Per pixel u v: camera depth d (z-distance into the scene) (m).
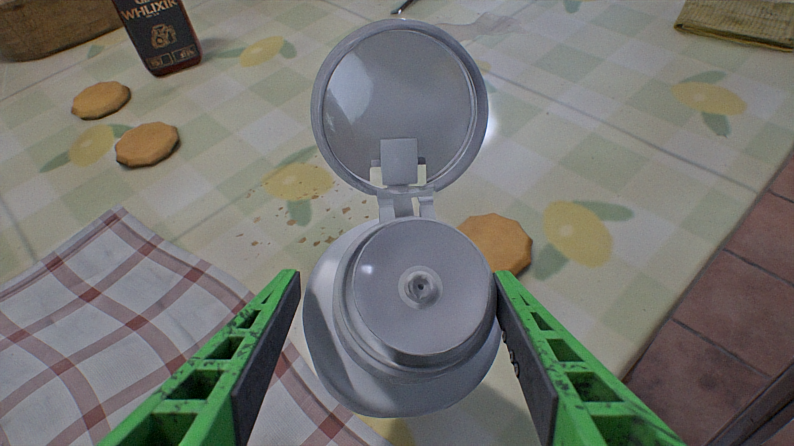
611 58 0.452
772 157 0.358
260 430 0.270
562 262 0.319
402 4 0.547
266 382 0.108
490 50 0.478
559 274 0.314
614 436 0.083
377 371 0.131
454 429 0.261
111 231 0.375
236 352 0.100
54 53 0.561
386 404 0.142
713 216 0.330
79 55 0.554
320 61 0.495
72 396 0.293
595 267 0.315
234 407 0.088
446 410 0.268
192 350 0.305
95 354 0.310
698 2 0.481
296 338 0.304
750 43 0.444
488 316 0.132
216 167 0.410
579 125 0.399
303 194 0.381
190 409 0.082
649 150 0.374
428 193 0.142
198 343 0.307
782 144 0.365
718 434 0.810
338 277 0.133
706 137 0.377
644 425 0.080
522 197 0.357
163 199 0.393
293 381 0.286
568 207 0.347
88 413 0.285
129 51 0.548
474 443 0.256
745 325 1.095
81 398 0.292
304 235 0.355
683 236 0.323
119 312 0.328
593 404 0.085
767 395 0.649
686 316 1.123
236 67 0.504
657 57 0.446
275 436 0.267
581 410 0.083
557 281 0.311
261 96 0.468
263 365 0.105
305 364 0.292
